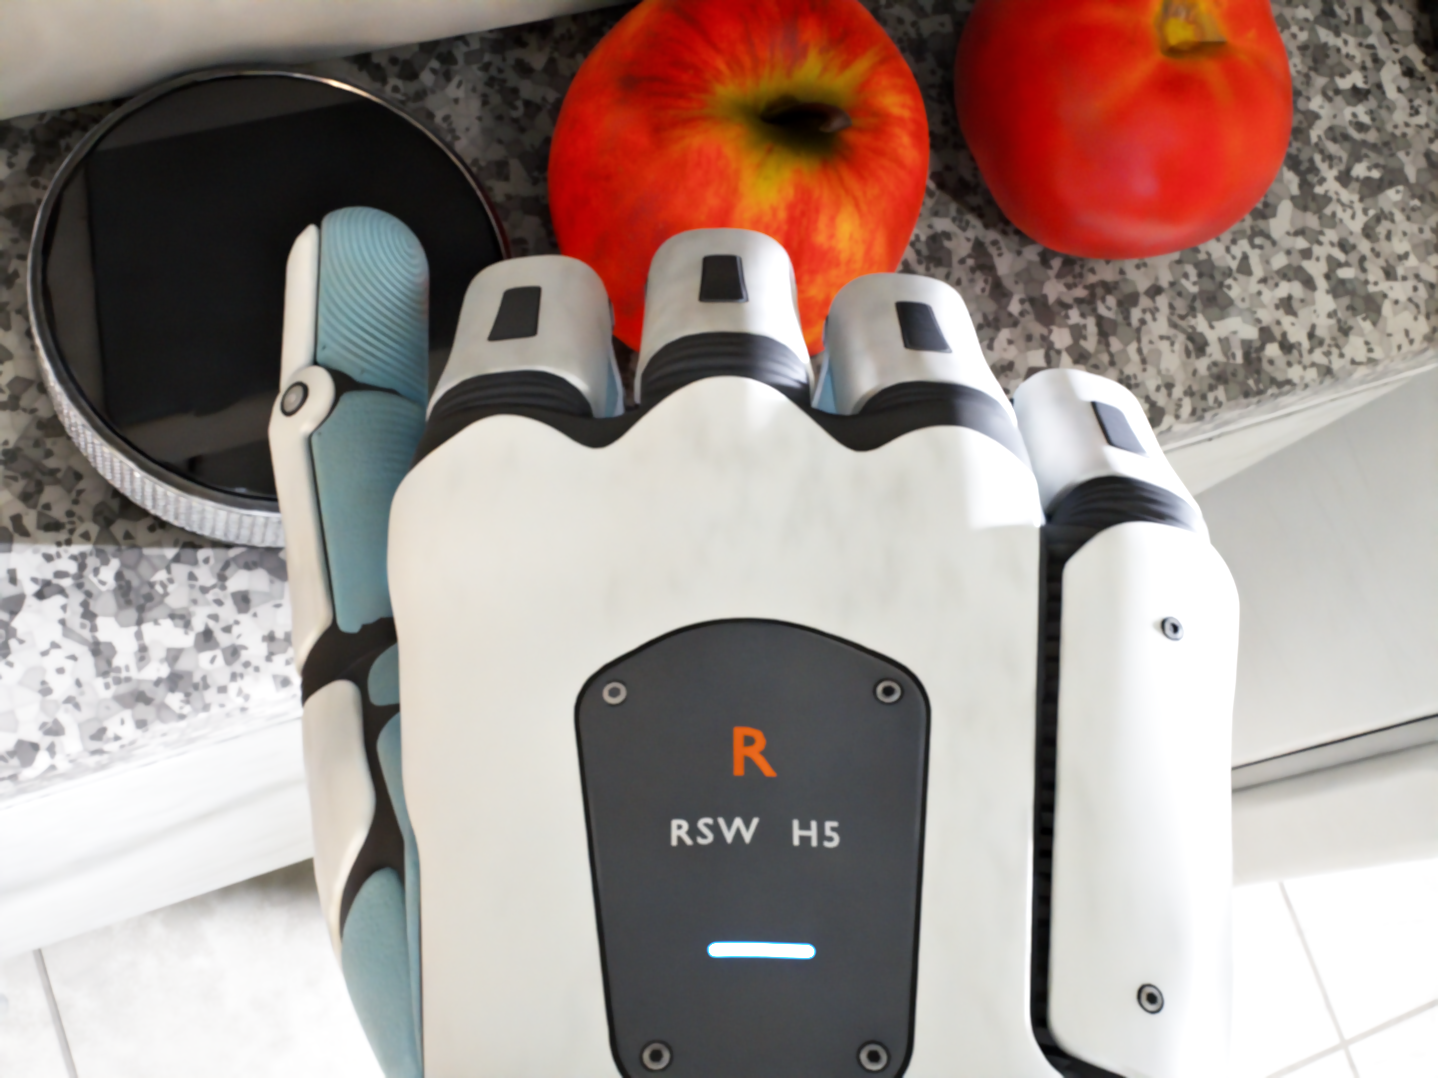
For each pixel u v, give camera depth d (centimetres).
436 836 15.2
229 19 29.8
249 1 29.5
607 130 29.8
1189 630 16.3
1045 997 14.7
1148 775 15.5
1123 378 37.1
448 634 16.1
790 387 17.5
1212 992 15.0
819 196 29.3
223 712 30.9
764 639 15.8
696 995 14.2
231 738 50.4
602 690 15.7
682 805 15.0
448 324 30.4
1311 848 92.1
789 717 15.4
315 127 30.5
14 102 30.0
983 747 15.4
